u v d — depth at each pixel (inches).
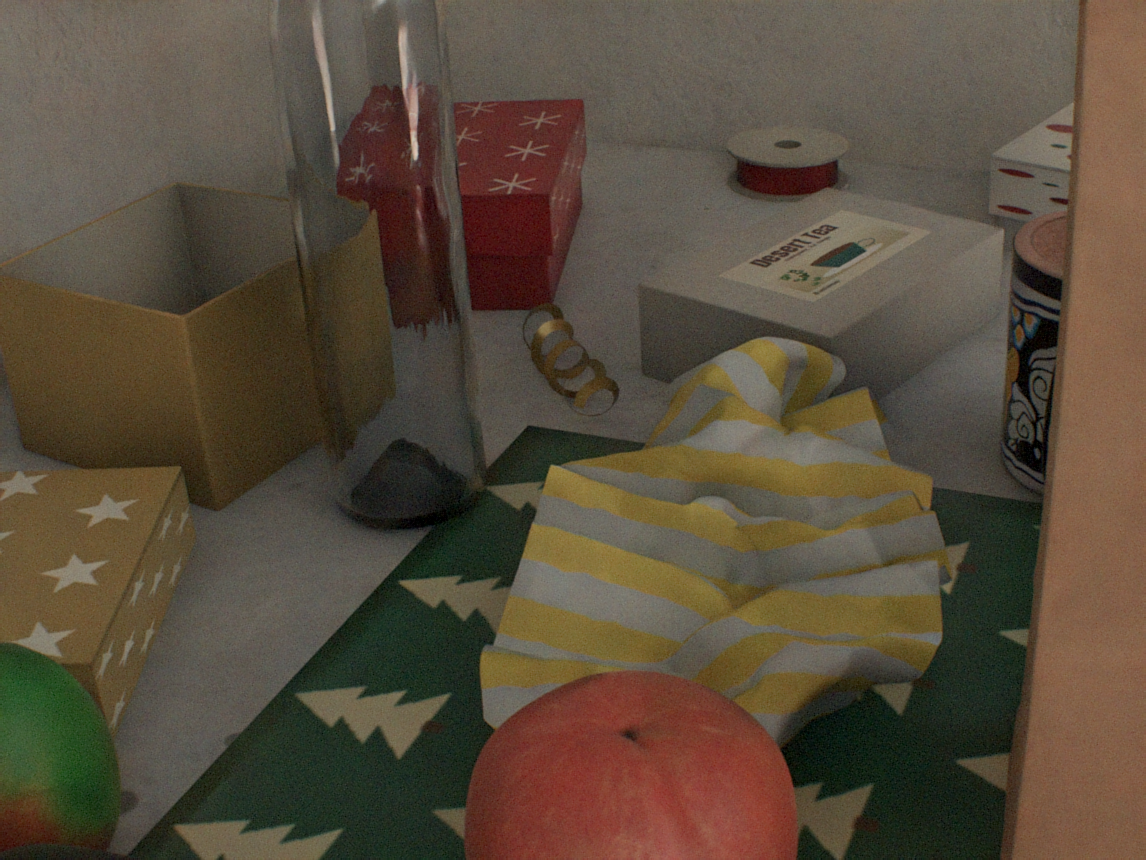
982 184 36.37
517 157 31.96
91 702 16.47
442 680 20.79
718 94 40.90
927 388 27.40
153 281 29.17
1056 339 22.65
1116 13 11.47
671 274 27.90
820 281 27.26
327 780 19.08
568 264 33.26
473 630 21.77
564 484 21.66
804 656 18.54
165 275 29.41
